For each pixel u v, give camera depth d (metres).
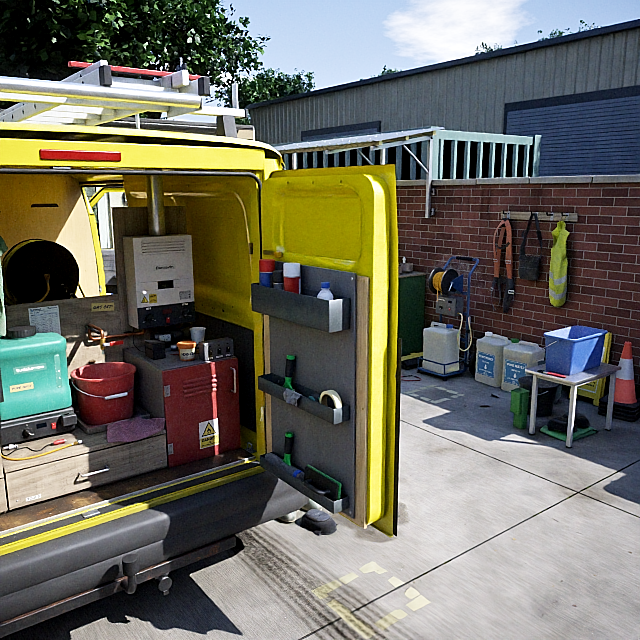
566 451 4.303
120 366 2.985
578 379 4.274
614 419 4.895
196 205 3.273
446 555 3.086
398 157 8.485
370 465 2.160
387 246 2.039
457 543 3.191
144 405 2.937
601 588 2.824
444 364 5.875
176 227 3.154
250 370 3.080
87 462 2.560
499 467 4.061
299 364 2.395
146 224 3.057
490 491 3.739
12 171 2.046
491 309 6.142
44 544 2.260
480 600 2.746
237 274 3.081
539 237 5.527
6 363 2.548
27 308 2.788
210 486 2.674
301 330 2.354
